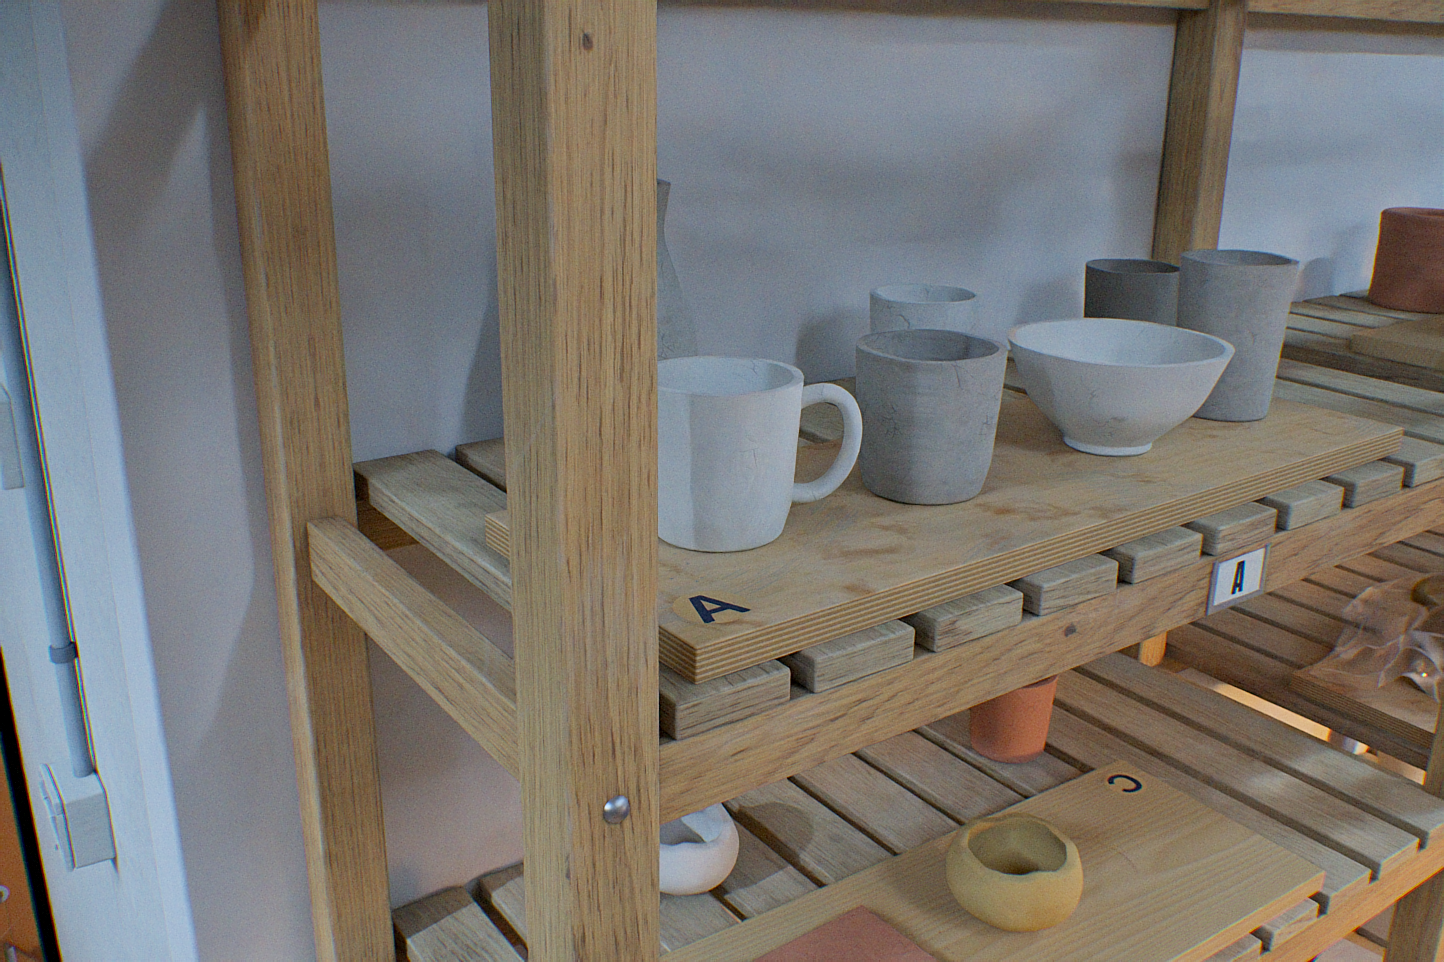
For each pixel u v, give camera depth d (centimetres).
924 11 102.8
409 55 80.1
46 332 93.0
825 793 111.9
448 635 64.3
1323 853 103.7
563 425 46.9
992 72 108.8
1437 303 137.4
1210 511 76.6
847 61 99.7
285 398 76.6
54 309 87.8
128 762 97.2
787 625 58.0
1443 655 119.6
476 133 84.0
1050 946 90.0
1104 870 98.4
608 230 45.8
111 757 105.4
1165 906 94.3
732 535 64.7
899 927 91.8
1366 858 103.5
